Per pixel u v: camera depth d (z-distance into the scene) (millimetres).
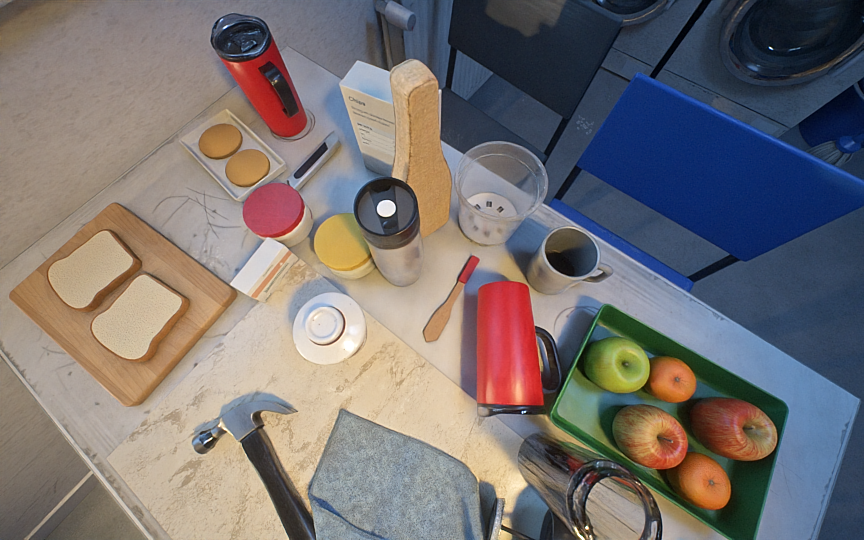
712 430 404
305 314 413
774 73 1277
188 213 572
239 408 437
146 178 597
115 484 435
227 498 426
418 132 315
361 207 348
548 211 565
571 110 803
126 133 590
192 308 496
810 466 433
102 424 459
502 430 449
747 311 1256
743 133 542
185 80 616
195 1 559
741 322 1242
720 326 496
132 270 509
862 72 1157
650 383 437
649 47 1479
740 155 566
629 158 688
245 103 655
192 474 435
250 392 469
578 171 805
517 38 778
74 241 536
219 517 419
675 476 404
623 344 422
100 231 527
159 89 591
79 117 527
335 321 398
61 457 910
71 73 491
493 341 419
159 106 607
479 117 1005
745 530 381
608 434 445
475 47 869
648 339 471
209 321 493
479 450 441
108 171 602
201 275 513
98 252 514
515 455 439
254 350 489
